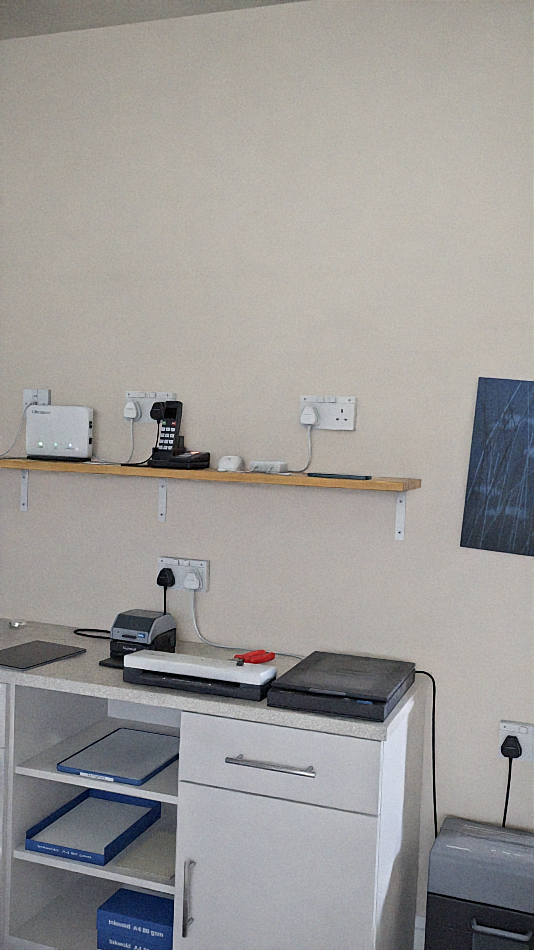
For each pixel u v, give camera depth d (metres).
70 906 2.435
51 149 2.714
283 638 2.519
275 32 2.465
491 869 2.052
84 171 2.679
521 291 2.271
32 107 2.731
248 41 2.492
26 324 2.765
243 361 2.530
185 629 2.620
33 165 2.737
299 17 2.441
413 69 2.343
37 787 2.367
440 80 2.321
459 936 2.077
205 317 2.564
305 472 2.480
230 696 2.072
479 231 2.301
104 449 2.689
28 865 2.348
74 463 2.497
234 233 2.526
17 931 2.307
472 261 2.309
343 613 2.457
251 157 2.501
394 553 2.404
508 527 2.262
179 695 2.084
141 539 2.658
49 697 2.396
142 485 2.650
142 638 2.343
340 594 2.458
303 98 2.445
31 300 2.756
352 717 1.957
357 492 2.432
